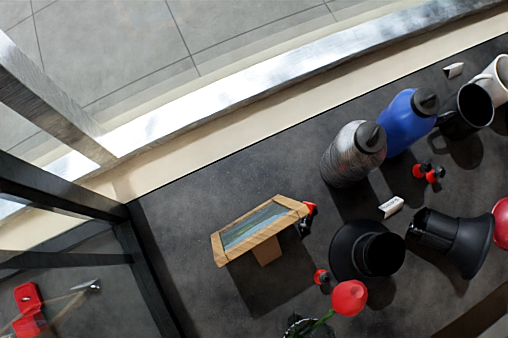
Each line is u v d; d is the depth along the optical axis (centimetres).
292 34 156.1
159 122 66.5
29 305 61.2
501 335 131.6
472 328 132.7
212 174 68.3
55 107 41.6
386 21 71.0
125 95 150.4
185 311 63.6
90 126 54.7
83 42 155.4
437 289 64.4
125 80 151.7
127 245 62.7
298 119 70.4
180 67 152.8
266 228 49.1
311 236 66.3
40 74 39.9
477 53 74.0
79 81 151.7
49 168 64.7
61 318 62.7
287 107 70.8
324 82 71.9
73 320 62.7
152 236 66.1
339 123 70.3
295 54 69.2
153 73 152.3
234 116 70.4
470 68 73.2
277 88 69.4
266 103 70.9
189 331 62.9
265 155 69.1
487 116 63.1
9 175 29.0
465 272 58.1
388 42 71.3
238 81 68.0
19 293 61.6
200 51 154.3
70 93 150.6
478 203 67.6
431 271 65.1
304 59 69.0
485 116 63.9
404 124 54.2
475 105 66.7
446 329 132.9
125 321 63.0
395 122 55.5
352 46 69.7
